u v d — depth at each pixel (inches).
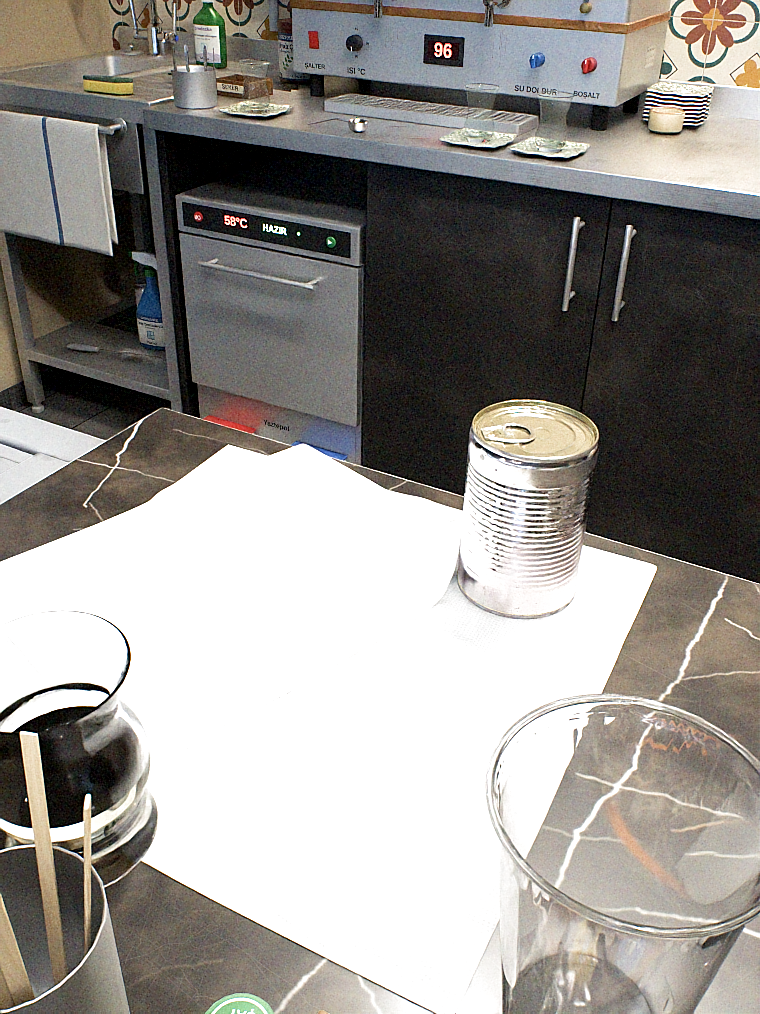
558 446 21.31
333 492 27.47
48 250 108.79
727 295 64.48
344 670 21.20
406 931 15.89
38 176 88.17
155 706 20.08
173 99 83.92
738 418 68.01
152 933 15.81
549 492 20.95
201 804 18.02
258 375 88.72
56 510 26.50
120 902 16.28
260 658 21.39
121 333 109.99
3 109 90.16
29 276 107.40
